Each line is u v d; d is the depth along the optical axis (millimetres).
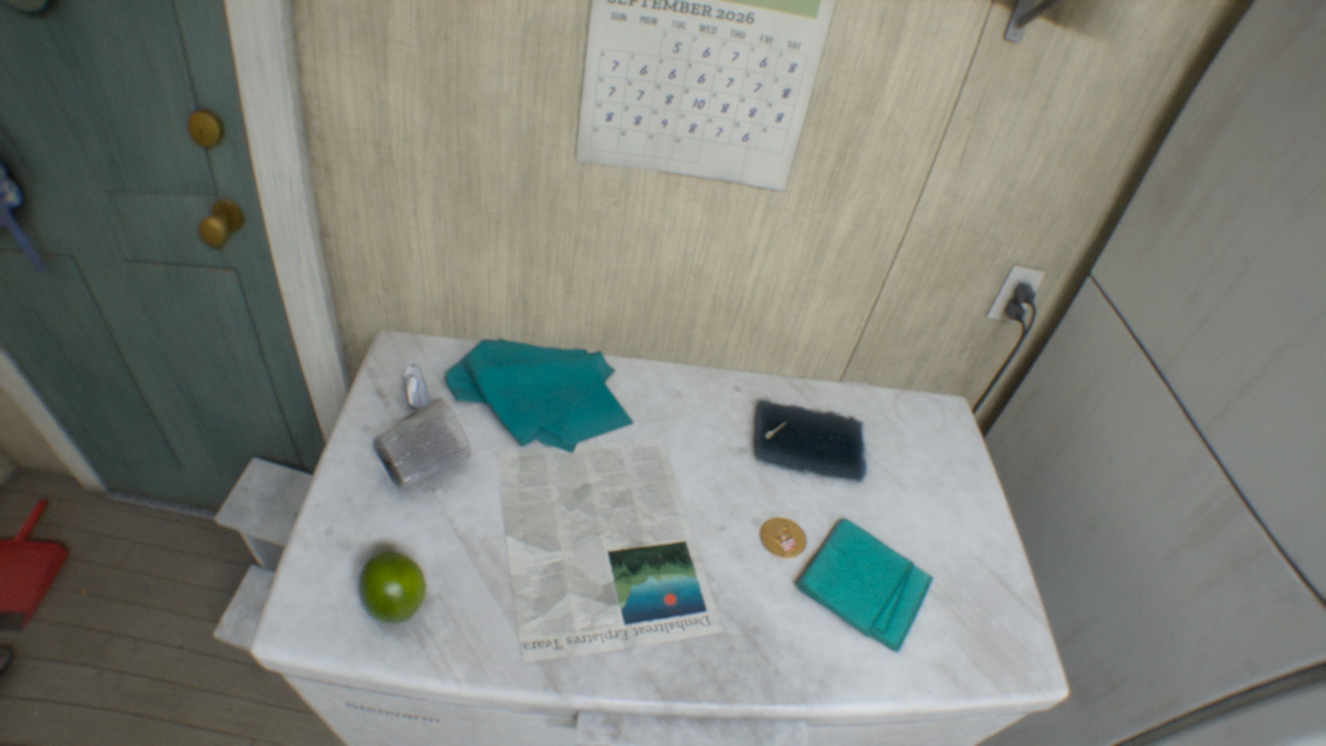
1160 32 715
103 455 1402
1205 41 717
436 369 907
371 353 912
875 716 645
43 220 919
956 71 791
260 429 1292
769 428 900
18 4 659
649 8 754
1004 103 816
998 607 743
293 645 594
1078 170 877
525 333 1134
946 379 1194
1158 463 760
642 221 978
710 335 1131
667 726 619
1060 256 990
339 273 1044
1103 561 839
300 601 630
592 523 764
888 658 682
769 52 790
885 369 1179
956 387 1209
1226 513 637
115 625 1278
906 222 964
